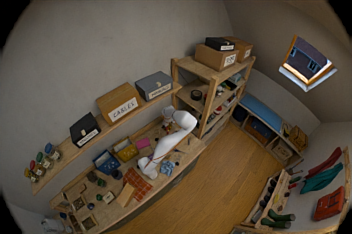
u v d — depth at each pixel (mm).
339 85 332
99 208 743
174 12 640
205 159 2024
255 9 634
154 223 1340
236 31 1232
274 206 1043
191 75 1306
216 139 2277
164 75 867
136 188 862
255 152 2081
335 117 631
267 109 2026
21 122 247
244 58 1030
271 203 1083
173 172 1027
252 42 1227
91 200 773
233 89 1259
